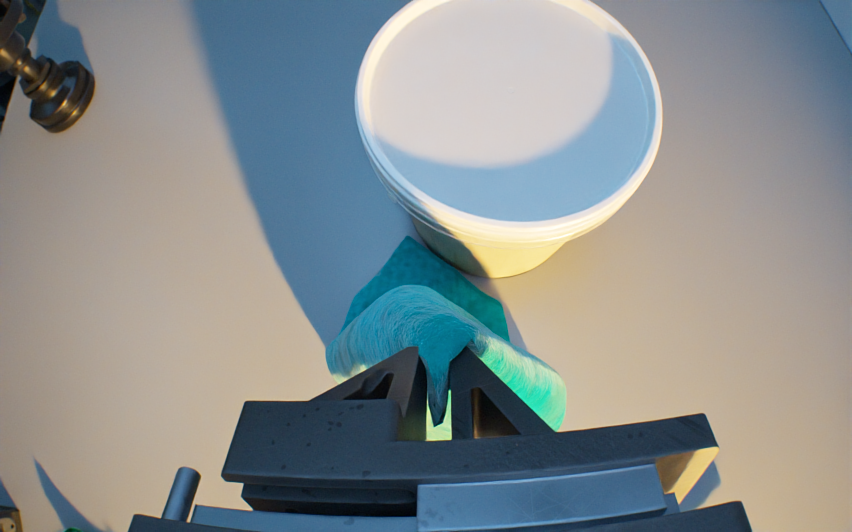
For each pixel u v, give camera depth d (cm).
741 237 39.0
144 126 47.1
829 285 37.0
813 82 42.8
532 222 22.5
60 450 38.5
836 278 37.1
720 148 41.4
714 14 45.7
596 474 6.6
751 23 45.2
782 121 41.7
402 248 39.4
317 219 42.4
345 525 6.9
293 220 42.6
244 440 7.5
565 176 24.0
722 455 34.5
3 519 33.4
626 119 24.6
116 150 46.7
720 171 40.8
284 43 48.1
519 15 26.9
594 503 6.2
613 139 24.3
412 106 25.7
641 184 41.0
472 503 6.5
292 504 7.7
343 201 42.6
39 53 53.7
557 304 38.9
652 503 6.0
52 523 36.5
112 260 43.2
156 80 48.7
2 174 48.3
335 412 7.9
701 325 37.4
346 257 41.3
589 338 38.0
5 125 50.6
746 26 45.1
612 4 46.6
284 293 40.9
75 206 45.4
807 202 39.3
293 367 39.2
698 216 39.9
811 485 32.6
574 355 37.8
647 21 45.8
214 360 39.8
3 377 41.0
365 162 43.4
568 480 6.6
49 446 38.7
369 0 48.8
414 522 6.9
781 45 44.3
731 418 35.2
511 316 39.0
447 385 12.1
